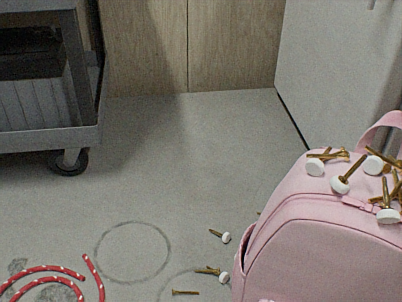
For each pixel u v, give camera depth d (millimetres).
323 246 450
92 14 1072
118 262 792
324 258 460
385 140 775
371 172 451
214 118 1199
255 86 1336
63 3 670
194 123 1178
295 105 1092
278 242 486
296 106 1085
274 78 1325
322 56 893
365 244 419
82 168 974
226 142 1106
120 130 1147
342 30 789
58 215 888
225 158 1052
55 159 944
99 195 940
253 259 539
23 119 875
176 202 924
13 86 817
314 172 470
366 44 704
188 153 1067
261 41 1229
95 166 1022
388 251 410
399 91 681
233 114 1218
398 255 406
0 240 830
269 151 1077
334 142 867
